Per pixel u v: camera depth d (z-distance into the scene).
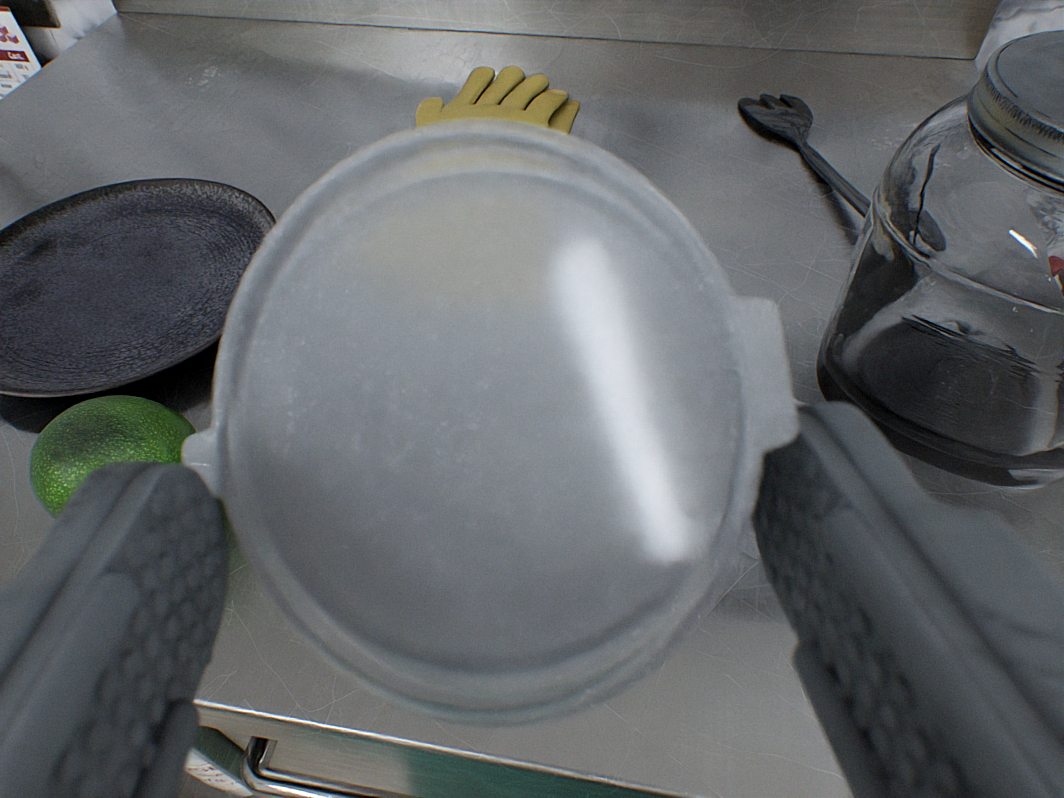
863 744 0.076
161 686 0.084
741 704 0.298
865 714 0.076
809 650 0.087
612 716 0.295
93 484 0.085
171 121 0.623
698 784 0.278
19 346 0.432
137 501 0.083
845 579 0.078
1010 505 0.357
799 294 0.461
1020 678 0.057
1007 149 0.274
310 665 0.312
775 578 0.100
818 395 0.406
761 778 0.279
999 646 0.060
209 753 0.601
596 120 0.609
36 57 0.872
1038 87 0.275
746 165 0.560
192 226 0.508
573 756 0.286
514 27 0.718
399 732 0.293
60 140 0.605
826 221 0.511
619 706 0.298
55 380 0.411
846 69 0.660
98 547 0.076
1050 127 0.258
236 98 0.647
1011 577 0.065
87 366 0.420
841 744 0.078
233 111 0.632
